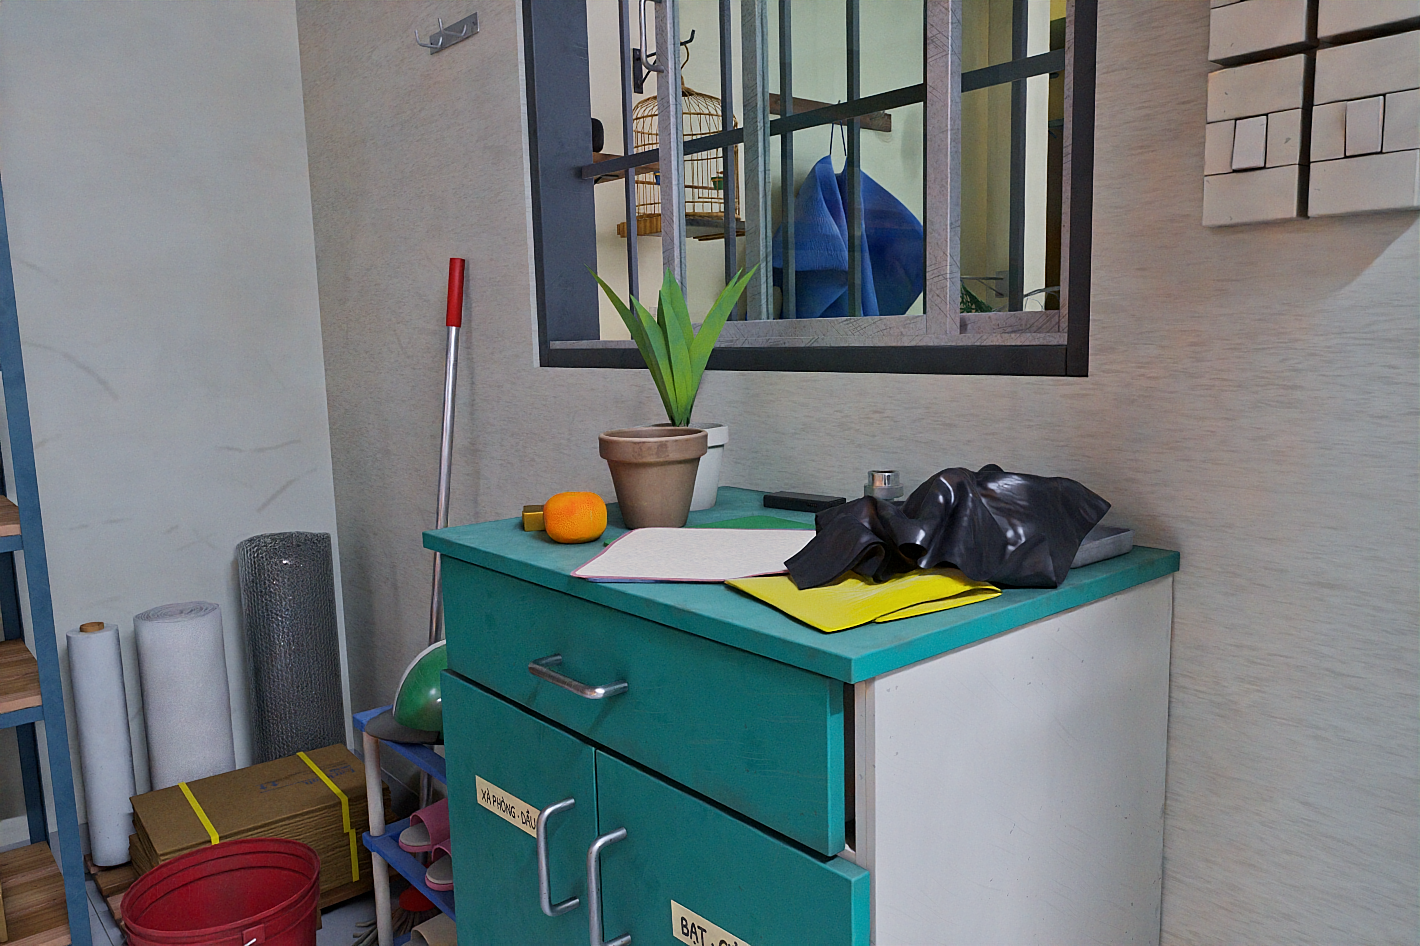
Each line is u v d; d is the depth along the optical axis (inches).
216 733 85.23
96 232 83.45
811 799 27.45
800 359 49.98
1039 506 32.88
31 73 79.72
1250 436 34.18
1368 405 31.46
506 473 72.29
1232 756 35.82
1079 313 38.72
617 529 42.82
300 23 91.27
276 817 76.15
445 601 43.07
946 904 29.36
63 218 81.92
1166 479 36.50
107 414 85.12
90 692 80.95
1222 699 35.86
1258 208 32.09
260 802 78.71
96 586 85.74
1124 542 35.63
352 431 92.67
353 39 83.34
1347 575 32.43
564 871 37.98
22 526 66.91
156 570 88.55
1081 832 33.95
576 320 68.35
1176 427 36.02
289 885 70.13
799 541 38.26
